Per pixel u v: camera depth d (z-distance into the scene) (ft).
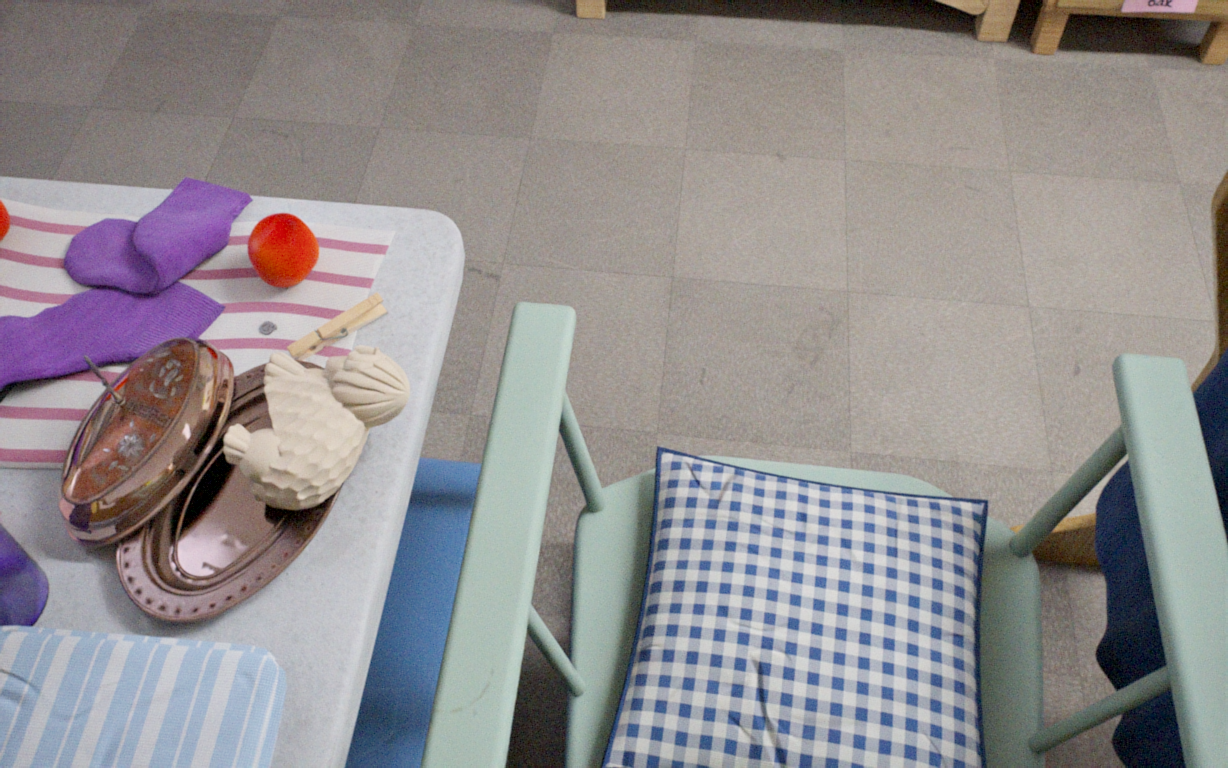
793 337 5.796
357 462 2.569
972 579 3.336
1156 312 5.812
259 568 2.364
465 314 5.960
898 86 6.901
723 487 3.498
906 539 3.356
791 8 7.385
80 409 2.678
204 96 7.066
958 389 5.572
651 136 6.714
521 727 4.657
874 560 3.296
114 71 7.240
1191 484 2.772
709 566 3.321
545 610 4.958
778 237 6.205
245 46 7.345
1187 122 6.629
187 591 2.351
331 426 2.364
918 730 3.021
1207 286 5.901
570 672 3.180
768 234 6.221
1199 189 6.310
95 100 7.079
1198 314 5.795
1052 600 4.905
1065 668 4.726
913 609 3.220
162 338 2.754
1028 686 3.282
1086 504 5.174
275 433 2.340
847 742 3.008
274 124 6.890
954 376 5.619
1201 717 2.437
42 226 3.037
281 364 2.450
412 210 3.033
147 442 2.422
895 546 3.333
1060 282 5.950
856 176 6.461
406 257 2.933
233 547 2.445
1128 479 3.855
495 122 6.833
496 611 2.637
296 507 2.368
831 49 7.128
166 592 2.338
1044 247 6.097
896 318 5.846
